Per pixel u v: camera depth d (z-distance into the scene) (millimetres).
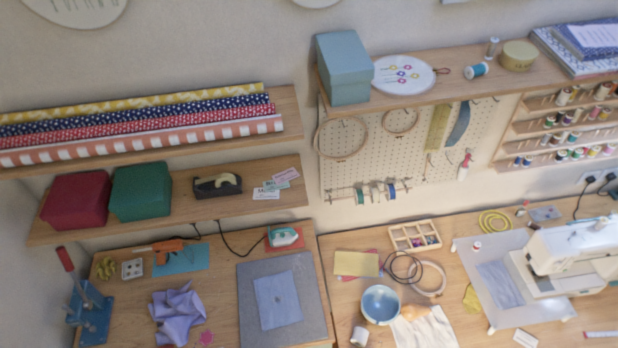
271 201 1260
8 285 1172
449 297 1584
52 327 1350
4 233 1185
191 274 1541
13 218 1233
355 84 956
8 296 1166
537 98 1375
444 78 1057
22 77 1028
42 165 988
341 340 1492
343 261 1697
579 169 1749
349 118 1256
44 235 1210
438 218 1829
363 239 1772
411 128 1324
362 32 1079
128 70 1058
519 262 1590
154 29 985
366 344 1479
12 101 1075
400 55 1115
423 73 1056
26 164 975
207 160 1355
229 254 1591
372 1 1017
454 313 1542
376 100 1009
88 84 1071
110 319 1438
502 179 1716
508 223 1797
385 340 1486
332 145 1368
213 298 1474
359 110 993
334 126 1301
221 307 1450
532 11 1113
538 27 1156
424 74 1053
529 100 1354
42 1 883
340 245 1756
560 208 1839
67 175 1248
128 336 1396
